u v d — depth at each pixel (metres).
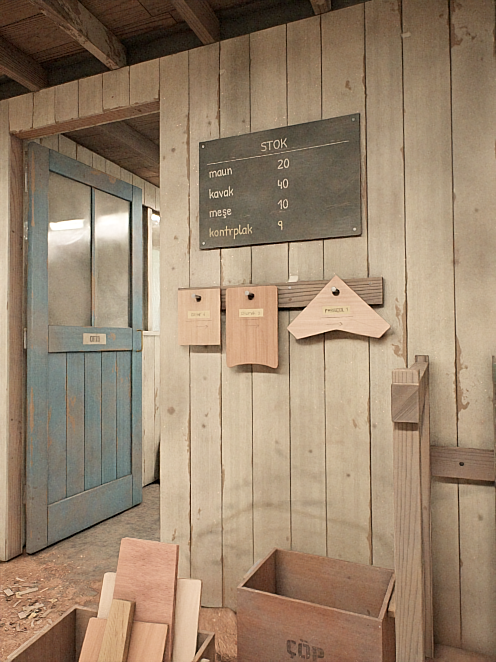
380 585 1.497
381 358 1.580
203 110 1.853
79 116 2.086
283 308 1.712
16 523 2.250
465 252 1.491
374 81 1.608
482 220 1.475
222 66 1.826
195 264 1.852
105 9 1.831
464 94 1.502
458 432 1.487
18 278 2.284
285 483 1.695
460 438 1.485
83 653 1.199
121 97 2.002
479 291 1.474
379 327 1.537
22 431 2.292
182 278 1.873
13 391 2.246
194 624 1.174
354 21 1.639
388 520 1.560
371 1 1.618
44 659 1.176
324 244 1.661
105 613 1.249
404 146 1.568
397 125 1.577
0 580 2.037
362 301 1.559
